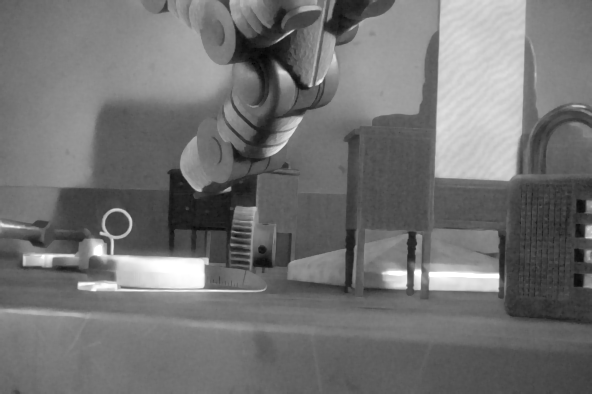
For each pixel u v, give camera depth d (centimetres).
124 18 117.1
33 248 116.2
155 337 32.0
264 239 55.3
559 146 46.7
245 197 72.9
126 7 117.1
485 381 28.3
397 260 56.6
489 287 57.0
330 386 29.9
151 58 115.6
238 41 35.6
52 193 115.6
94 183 117.5
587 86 98.5
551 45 99.9
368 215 45.9
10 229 77.1
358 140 46.4
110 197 112.9
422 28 104.6
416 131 46.2
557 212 35.8
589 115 36.0
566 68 99.3
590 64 98.5
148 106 115.4
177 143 113.9
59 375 33.2
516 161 46.7
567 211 35.7
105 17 118.0
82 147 118.3
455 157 46.5
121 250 112.1
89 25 118.7
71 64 119.3
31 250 116.3
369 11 35.9
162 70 115.0
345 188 106.7
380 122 46.3
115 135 116.8
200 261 49.0
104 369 32.6
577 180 35.5
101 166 117.2
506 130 46.7
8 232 76.6
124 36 117.0
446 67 46.6
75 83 119.0
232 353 31.0
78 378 32.9
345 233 103.1
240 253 54.6
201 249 108.7
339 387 29.8
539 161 36.9
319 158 107.9
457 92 46.6
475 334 29.0
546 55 100.1
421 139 46.2
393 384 29.2
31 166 120.6
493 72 46.7
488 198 46.3
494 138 46.6
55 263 63.4
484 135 46.6
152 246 110.8
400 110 105.0
